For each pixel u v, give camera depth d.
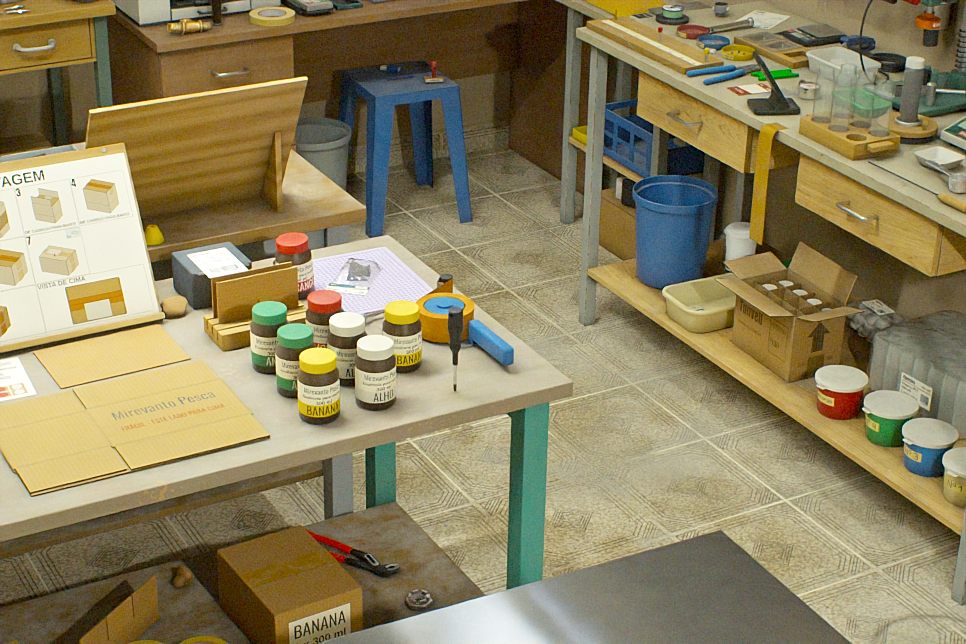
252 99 3.450
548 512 4.255
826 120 4.092
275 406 3.039
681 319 4.731
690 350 5.020
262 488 3.926
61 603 3.512
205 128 3.458
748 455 4.509
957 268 3.842
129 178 3.309
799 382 4.476
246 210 3.640
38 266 3.225
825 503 4.313
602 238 5.631
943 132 4.041
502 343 3.162
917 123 4.069
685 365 4.938
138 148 3.419
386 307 3.131
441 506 4.270
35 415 2.981
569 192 5.750
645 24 4.836
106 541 4.109
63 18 4.867
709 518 4.244
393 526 3.783
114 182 3.296
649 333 5.110
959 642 3.822
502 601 2.378
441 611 2.356
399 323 3.113
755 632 2.326
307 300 3.166
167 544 4.103
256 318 3.103
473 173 6.183
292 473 3.966
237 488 3.906
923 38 4.455
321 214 3.628
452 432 4.586
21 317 3.205
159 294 3.421
